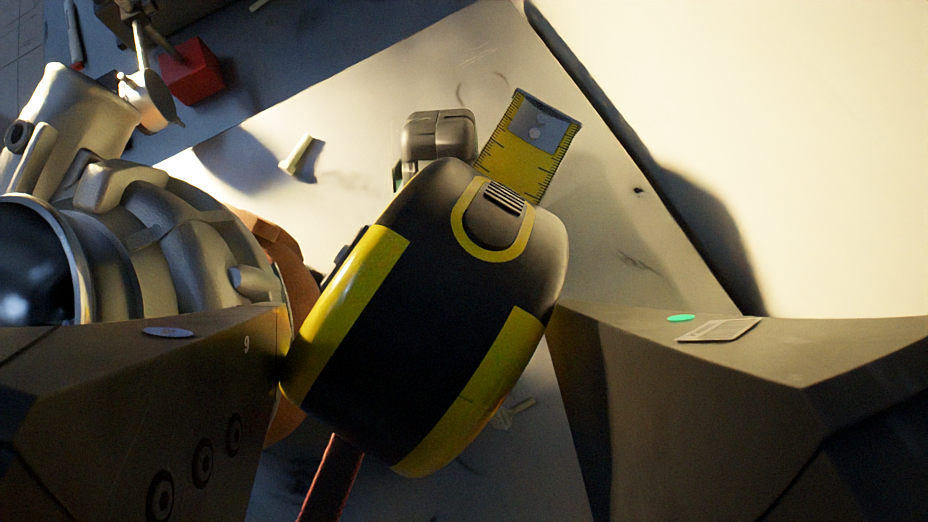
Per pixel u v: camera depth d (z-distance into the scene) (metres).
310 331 0.091
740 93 0.260
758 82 0.242
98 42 0.700
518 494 0.266
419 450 0.082
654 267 0.341
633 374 0.060
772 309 0.298
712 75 0.280
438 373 0.084
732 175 0.298
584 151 0.405
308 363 0.090
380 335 0.088
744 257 0.316
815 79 0.200
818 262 0.235
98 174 0.223
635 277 0.340
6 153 0.238
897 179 0.165
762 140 0.255
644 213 0.366
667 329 0.061
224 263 0.215
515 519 0.255
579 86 0.492
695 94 0.306
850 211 0.200
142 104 0.416
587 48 0.436
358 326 0.089
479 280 0.094
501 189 0.121
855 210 0.196
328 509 0.097
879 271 0.186
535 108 0.179
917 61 0.142
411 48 0.490
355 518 0.269
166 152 0.580
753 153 0.268
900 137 0.159
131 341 0.055
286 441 0.309
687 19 0.282
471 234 0.102
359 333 0.088
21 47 1.842
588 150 0.405
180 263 0.204
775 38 0.218
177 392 0.053
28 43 1.845
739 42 0.245
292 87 0.604
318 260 0.391
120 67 0.666
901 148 0.160
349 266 0.096
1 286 0.193
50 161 0.238
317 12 0.660
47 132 0.237
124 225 0.212
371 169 0.429
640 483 0.050
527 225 0.111
